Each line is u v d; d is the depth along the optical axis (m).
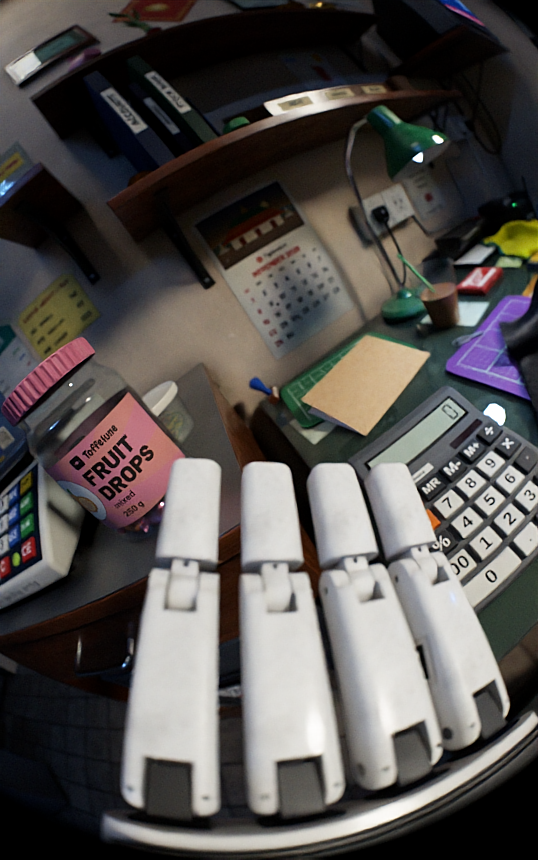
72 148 0.375
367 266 0.587
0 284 0.432
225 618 0.212
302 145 0.421
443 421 0.243
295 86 0.405
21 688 0.817
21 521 0.202
